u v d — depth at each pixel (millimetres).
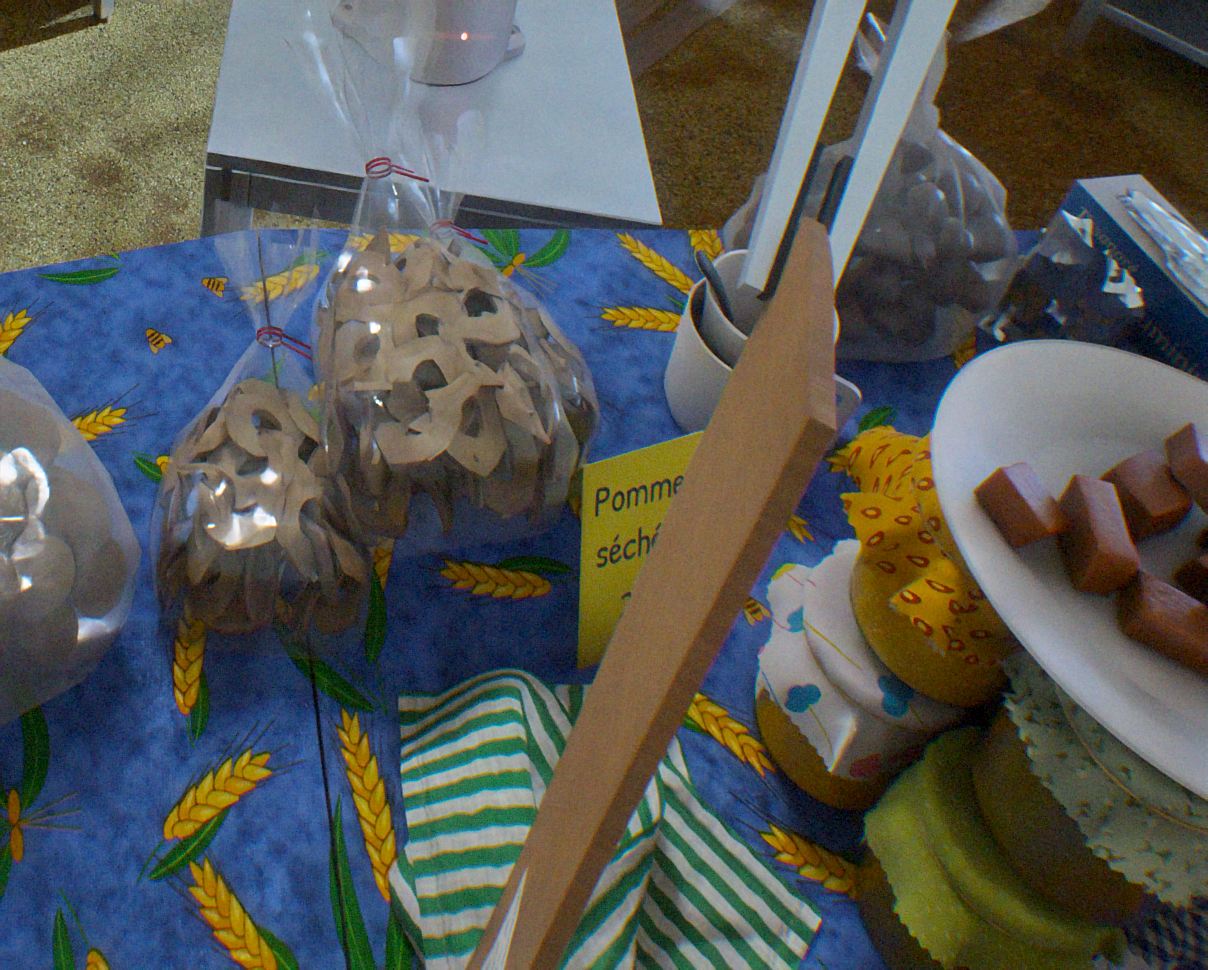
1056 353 501
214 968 493
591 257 793
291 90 1084
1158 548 451
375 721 568
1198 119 2228
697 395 672
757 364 239
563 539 643
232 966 493
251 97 1074
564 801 276
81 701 567
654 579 261
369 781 549
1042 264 727
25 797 535
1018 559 439
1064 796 415
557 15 1192
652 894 517
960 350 754
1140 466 454
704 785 556
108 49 2186
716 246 807
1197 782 377
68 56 2165
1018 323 752
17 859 517
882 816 490
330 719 567
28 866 515
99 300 742
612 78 1125
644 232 813
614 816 220
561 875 243
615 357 734
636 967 495
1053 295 727
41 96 2082
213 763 550
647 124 2124
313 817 536
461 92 1097
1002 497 442
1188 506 446
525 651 597
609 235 809
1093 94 2264
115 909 506
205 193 1048
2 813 530
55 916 503
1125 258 768
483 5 1080
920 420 713
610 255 795
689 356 672
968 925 453
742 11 2392
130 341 721
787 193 253
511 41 1140
